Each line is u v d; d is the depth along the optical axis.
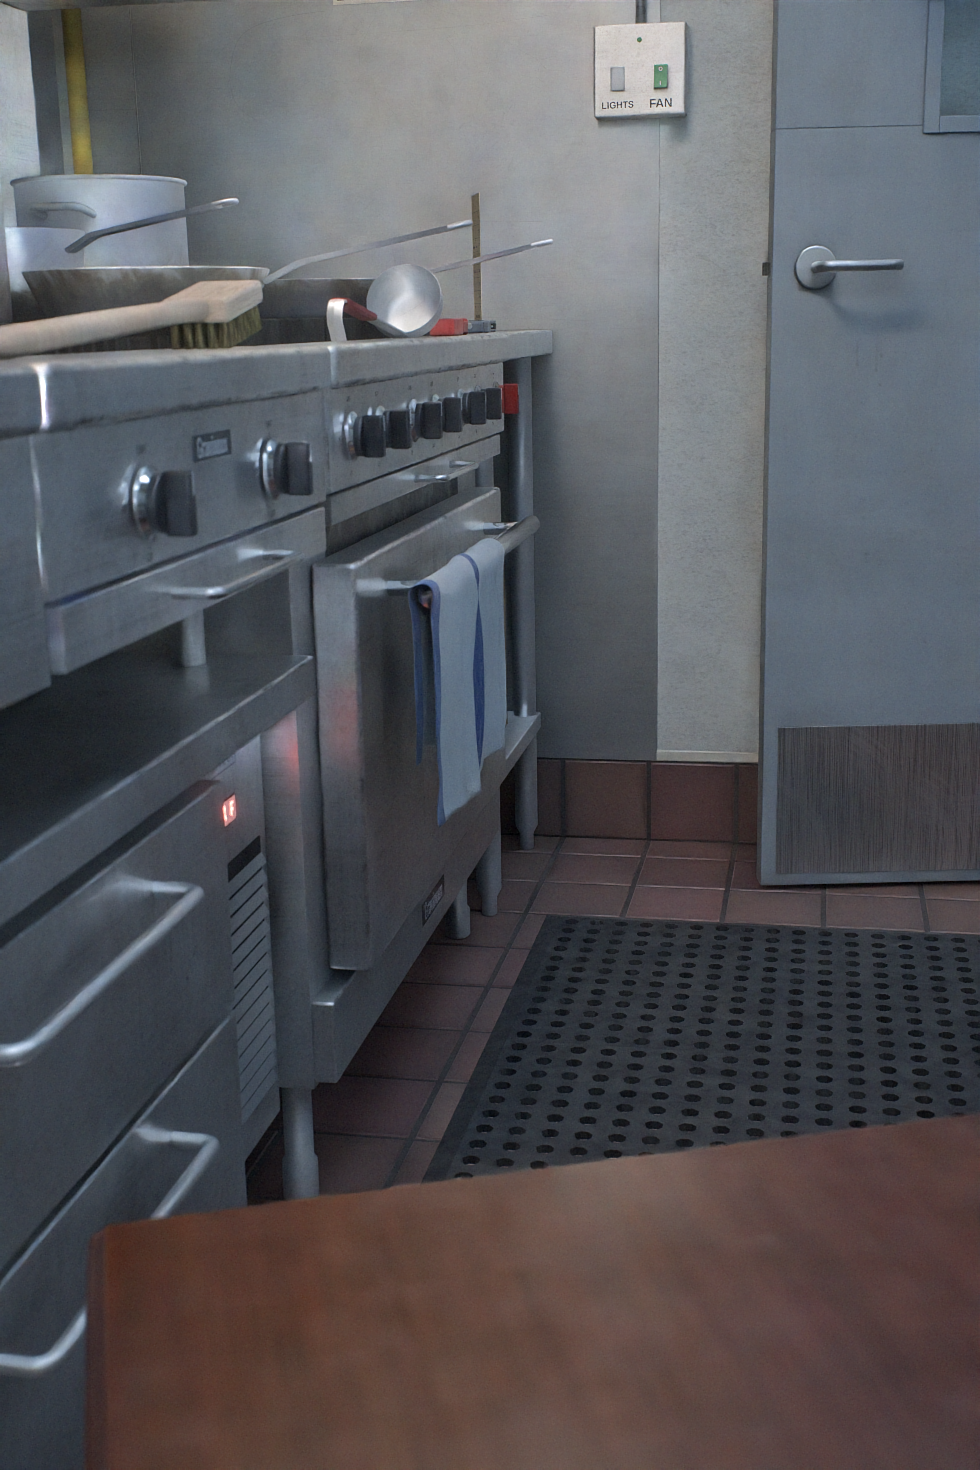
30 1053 1.018
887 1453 0.662
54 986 1.138
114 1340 0.745
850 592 2.723
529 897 2.832
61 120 3.017
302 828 1.726
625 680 3.060
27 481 1.016
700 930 2.636
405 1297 0.772
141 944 1.180
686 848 3.074
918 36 2.528
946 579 2.720
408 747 1.951
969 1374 0.709
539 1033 2.270
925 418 2.660
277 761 1.712
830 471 2.677
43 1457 1.144
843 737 2.778
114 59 2.974
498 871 2.727
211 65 2.944
